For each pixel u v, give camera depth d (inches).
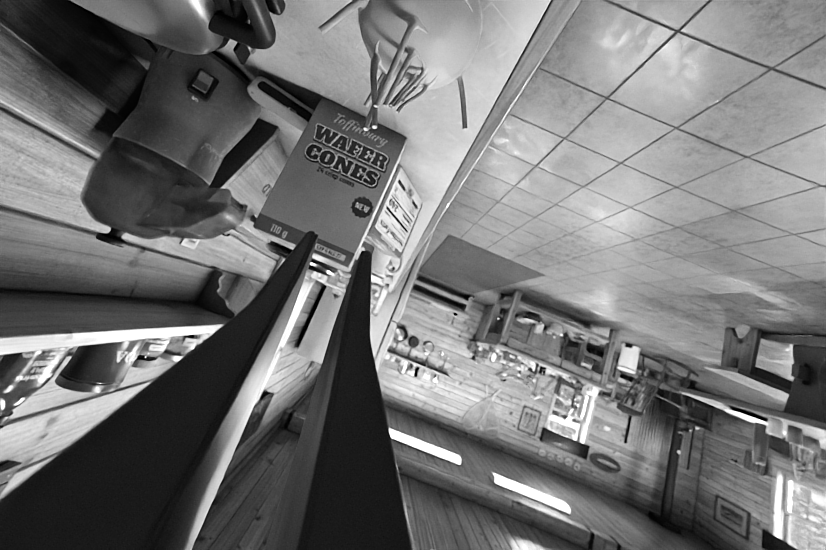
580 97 55.78
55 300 24.63
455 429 271.57
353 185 18.53
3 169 20.00
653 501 282.09
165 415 2.23
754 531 248.19
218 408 2.36
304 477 2.71
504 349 187.53
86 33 20.40
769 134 50.47
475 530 132.63
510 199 97.94
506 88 13.51
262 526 90.26
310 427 3.32
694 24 40.83
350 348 3.03
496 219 115.05
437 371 271.72
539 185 85.19
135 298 33.77
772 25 38.76
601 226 92.60
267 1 11.10
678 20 40.98
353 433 2.60
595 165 70.09
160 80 17.98
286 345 105.59
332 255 17.75
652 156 62.02
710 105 49.24
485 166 86.46
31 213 22.21
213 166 20.13
